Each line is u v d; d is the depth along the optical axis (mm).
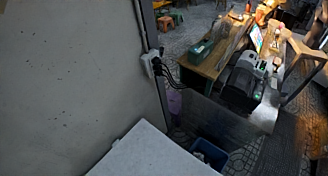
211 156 1130
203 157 1172
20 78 220
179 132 1426
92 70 399
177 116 1305
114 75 487
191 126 1073
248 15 1261
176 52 2351
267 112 541
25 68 224
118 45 439
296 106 1386
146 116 851
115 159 531
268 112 540
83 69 370
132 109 687
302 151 998
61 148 399
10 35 170
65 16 257
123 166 509
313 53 793
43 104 296
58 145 383
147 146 567
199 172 470
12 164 236
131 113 696
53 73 294
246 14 1276
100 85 453
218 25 598
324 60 756
